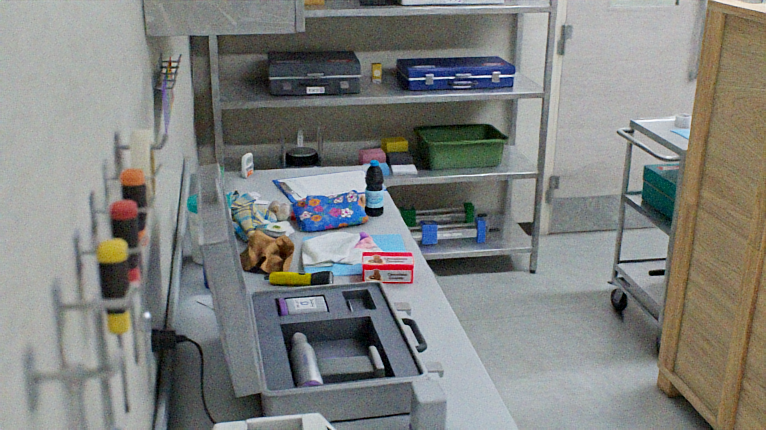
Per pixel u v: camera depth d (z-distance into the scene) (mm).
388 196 2738
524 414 3107
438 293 2091
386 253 2182
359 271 2199
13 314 622
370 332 1831
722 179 2809
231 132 4224
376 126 4336
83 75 978
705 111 2854
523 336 3643
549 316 3813
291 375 1602
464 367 1772
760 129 2592
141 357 1387
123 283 885
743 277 2690
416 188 4490
